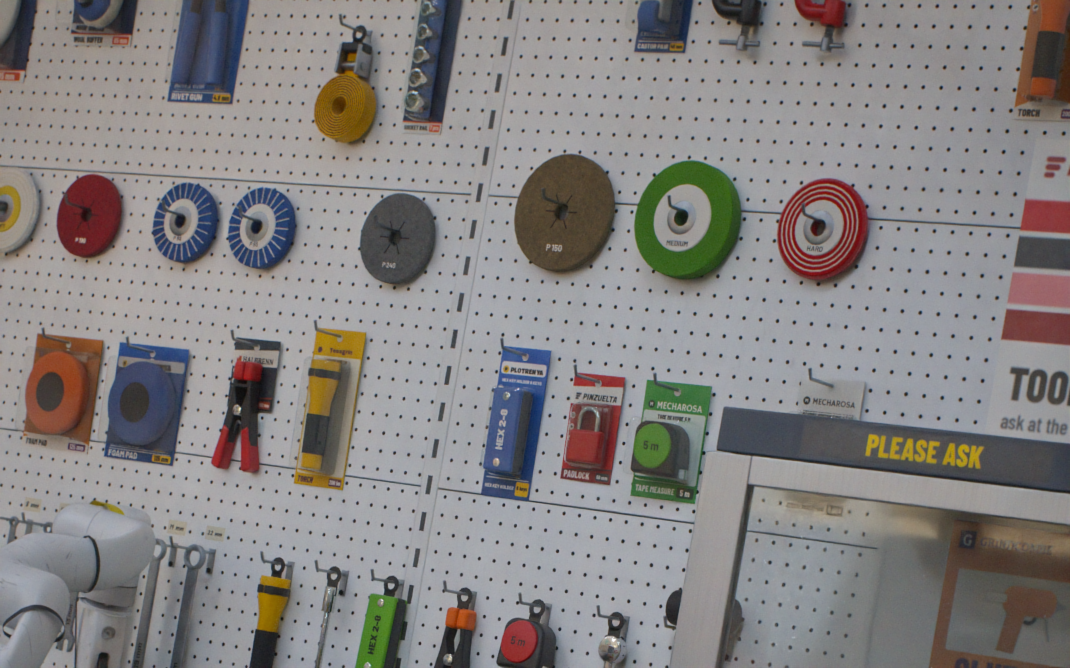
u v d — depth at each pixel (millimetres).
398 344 4134
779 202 3787
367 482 4144
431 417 4087
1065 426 3521
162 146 4438
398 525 4104
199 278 4368
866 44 3733
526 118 4039
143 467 4399
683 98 3889
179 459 4358
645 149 3917
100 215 4475
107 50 4525
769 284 3784
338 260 4213
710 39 3873
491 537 4007
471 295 4066
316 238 4241
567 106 4000
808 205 3736
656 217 3861
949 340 3624
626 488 3885
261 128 4323
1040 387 3545
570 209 3958
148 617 4314
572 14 4009
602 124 3963
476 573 4016
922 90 3679
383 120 4188
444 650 4001
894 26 3711
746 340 3797
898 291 3672
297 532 4210
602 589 3892
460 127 4105
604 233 3925
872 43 3728
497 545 4000
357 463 4157
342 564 4156
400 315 4137
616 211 3936
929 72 3675
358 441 4160
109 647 4208
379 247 4147
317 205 4246
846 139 3737
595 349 3935
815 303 3741
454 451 4058
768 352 3775
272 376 4257
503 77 4068
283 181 4289
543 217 3983
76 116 4551
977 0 3645
